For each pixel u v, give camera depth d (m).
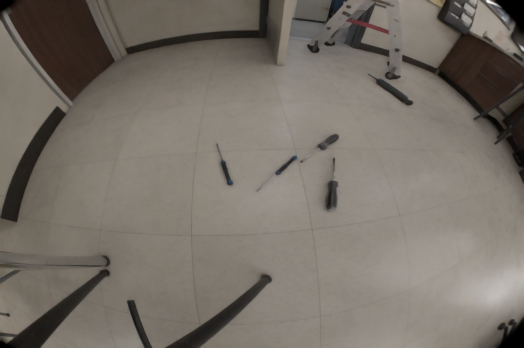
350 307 0.325
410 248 0.400
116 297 0.319
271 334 0.294
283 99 0.698
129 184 0.498
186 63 0.914
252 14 0.965
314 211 0.468
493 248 0.333
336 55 1.063
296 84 0.767
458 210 0.451
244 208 0.471
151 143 0.577
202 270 0.386
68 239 0.389
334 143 0.584
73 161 0.542
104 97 0.763
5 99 0.266
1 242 0.303
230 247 0.419
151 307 0.319
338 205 0.476
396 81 0.921
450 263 0.350
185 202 0.476
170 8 0.790
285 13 0.513
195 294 0.352
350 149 0.574
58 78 0.591
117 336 0.240
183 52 1.044
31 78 0.369
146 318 0.297
